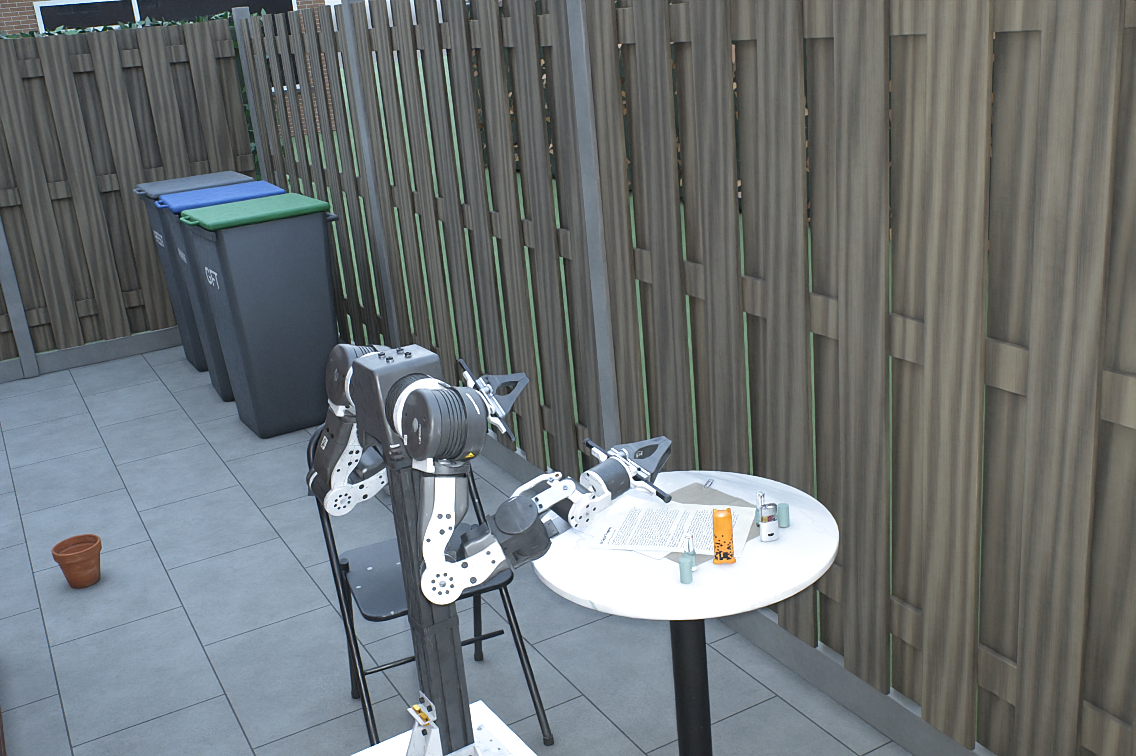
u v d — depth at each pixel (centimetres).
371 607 257.9
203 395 574.9
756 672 298.8
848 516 260.9
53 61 605.5
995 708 237.9
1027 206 201.6
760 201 268.2
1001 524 224.5
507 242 391.3
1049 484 207.3
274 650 332.0
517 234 382.7
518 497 161.9
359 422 175.4
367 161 497.1
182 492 454.3
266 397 499.0
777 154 253.5
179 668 327.4
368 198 512.6
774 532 213.4
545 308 376.8
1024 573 217.6
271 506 432.7
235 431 518.2
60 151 620.3
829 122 241.3
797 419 269.4
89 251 636.1
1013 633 228.4
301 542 399.9
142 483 467.6
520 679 305.8
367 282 542.9
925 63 214.6
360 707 300.3
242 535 410.1
